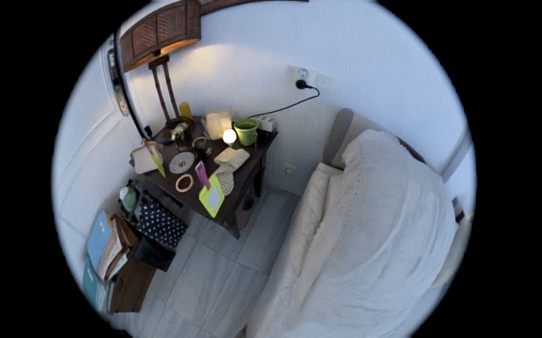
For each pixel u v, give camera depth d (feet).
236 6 0.566
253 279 2.272
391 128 1.179
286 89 1.524
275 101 1.729
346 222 0.739
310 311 0.618
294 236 1.311
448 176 0.627
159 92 1.350
